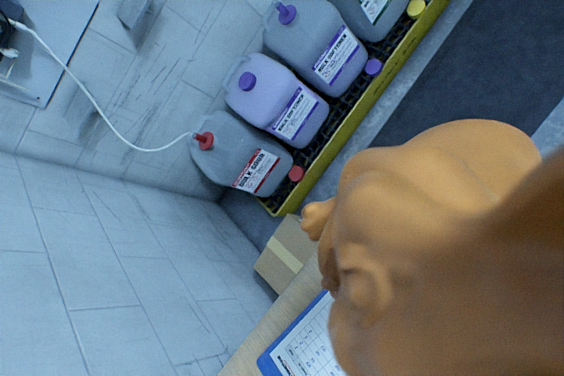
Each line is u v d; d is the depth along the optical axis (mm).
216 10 1359
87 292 913
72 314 831
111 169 1494
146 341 898
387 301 63
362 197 68
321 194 1666
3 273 809
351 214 70
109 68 1248
